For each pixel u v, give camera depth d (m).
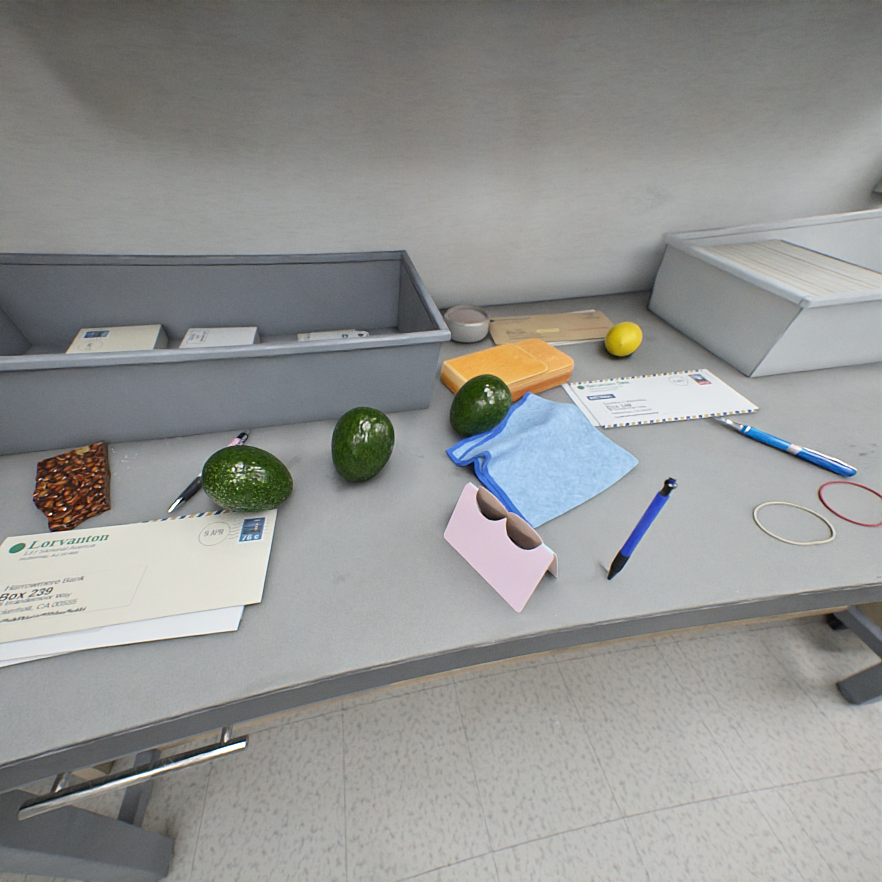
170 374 0.477
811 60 0.719
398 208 0.718
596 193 0.771
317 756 1.042
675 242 0.754
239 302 0.702
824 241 0.848
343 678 0.341
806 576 0.419
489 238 0.781
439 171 0.696
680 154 0.762
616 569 0.388
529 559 0.361
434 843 0.943
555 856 0.938
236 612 0.371
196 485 0.472
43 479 0.476
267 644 0.356
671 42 0.661
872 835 1.001
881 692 1.108
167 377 0.479
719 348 0.711
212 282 0.677
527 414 0.570
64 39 0.547
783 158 0.807
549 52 0.634
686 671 1.206
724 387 0.647
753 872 0.944
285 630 0.364
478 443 0.536
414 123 0.651
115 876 0.792
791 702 1.169
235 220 0.687
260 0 0.551
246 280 0.685
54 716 0.324
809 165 0.827
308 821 0.965
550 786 1.014
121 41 0.554
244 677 0.338
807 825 1.002
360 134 0.646
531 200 0.754
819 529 0.460
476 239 0.778
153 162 0.627
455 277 0.816
